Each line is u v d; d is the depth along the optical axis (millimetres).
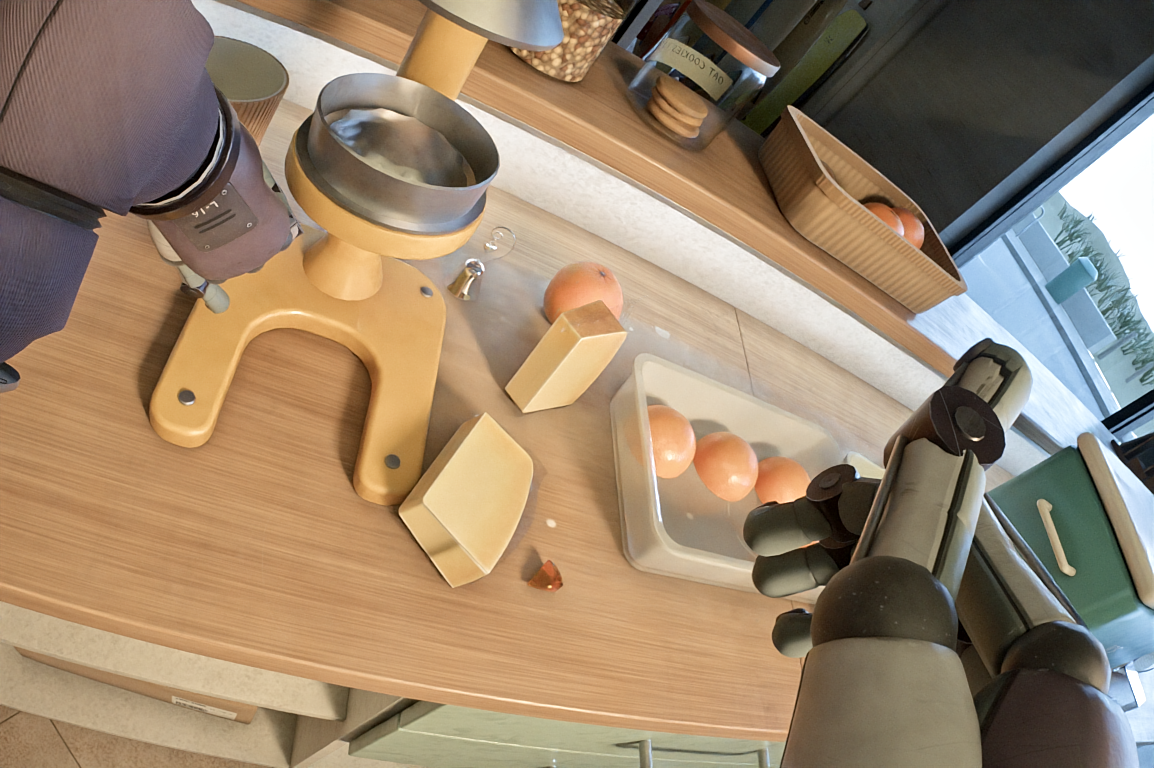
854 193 875
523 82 562
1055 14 2082
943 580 91
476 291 598
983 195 2327
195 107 190
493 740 610
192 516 377
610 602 522
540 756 685
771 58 611
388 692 421
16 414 336
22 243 141
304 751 916
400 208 310
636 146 613
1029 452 1159
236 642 358
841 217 699
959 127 2498
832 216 698
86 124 140
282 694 695
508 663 449
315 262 480
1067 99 2011
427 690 414
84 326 387
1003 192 2296
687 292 821
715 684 538
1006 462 1189
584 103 605
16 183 137
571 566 518
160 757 982
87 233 166
